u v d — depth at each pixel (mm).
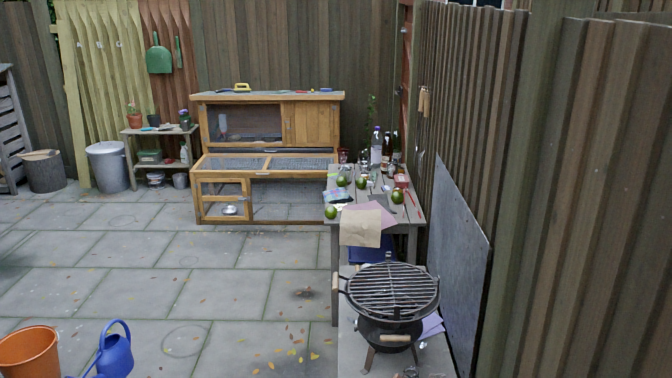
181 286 3129
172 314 2856
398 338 1579
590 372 848
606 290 793
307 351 2561
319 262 3399
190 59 4425
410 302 1609
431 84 2392
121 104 4610
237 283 3159
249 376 2391
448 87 2011
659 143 670
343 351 1864
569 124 950
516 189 1162
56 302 2967
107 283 3163
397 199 2581
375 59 4391
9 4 4243
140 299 2997
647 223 698
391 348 1681
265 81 4494
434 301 1675
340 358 1828
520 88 1135
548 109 1055
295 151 4144
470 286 1572
